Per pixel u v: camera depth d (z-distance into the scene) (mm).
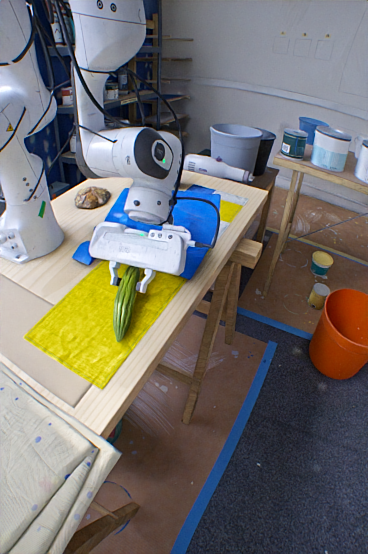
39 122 539
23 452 350
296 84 2157
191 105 2716
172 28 2253
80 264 673
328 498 901
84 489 328
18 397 416
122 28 342
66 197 919
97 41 351
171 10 2161
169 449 1057
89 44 358
